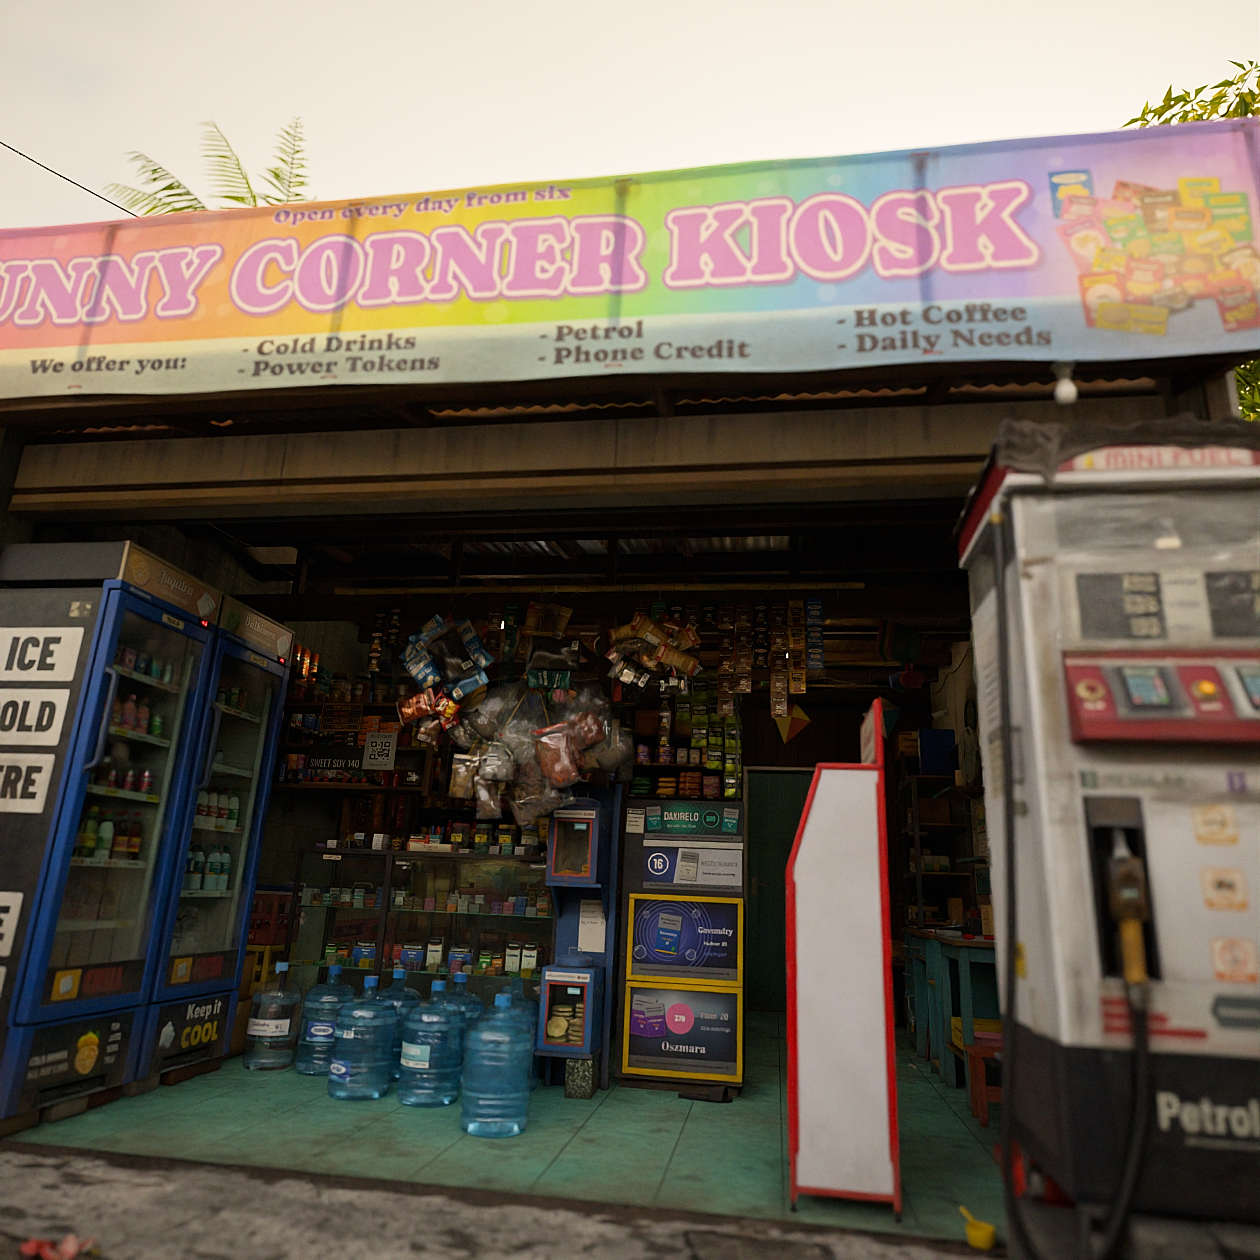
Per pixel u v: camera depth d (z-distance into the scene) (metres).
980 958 4.310
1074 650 2.231
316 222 3.264
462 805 8.141
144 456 3.817
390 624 5.149
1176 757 2.146
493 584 6.803
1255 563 2.231
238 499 3.671
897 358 2.733
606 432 3.493
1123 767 2.152
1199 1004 1.984
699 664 4.365
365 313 3.108
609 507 3.574
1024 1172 2.407
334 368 3.065
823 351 2.777
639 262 2.989
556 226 3.080
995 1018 4.788
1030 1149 2.257
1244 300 2.607
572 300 2.986
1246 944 2.003
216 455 3.759
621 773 4.940
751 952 7.603
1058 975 2.051
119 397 3.220
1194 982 1.998
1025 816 2.295
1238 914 2.023
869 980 2.861
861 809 3.018
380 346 3.056
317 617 5.304
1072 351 2.645
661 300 2.925
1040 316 2.695
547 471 3.495
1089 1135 1.952
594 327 2.940
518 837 8.132
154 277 3.302
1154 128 2.822
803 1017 2.860
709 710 5.009
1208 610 2.218
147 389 3.162
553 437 3.524
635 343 2.900
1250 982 1.981
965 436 3.250
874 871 2.954
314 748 5.145
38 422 3.662
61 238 3.450
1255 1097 1.918
